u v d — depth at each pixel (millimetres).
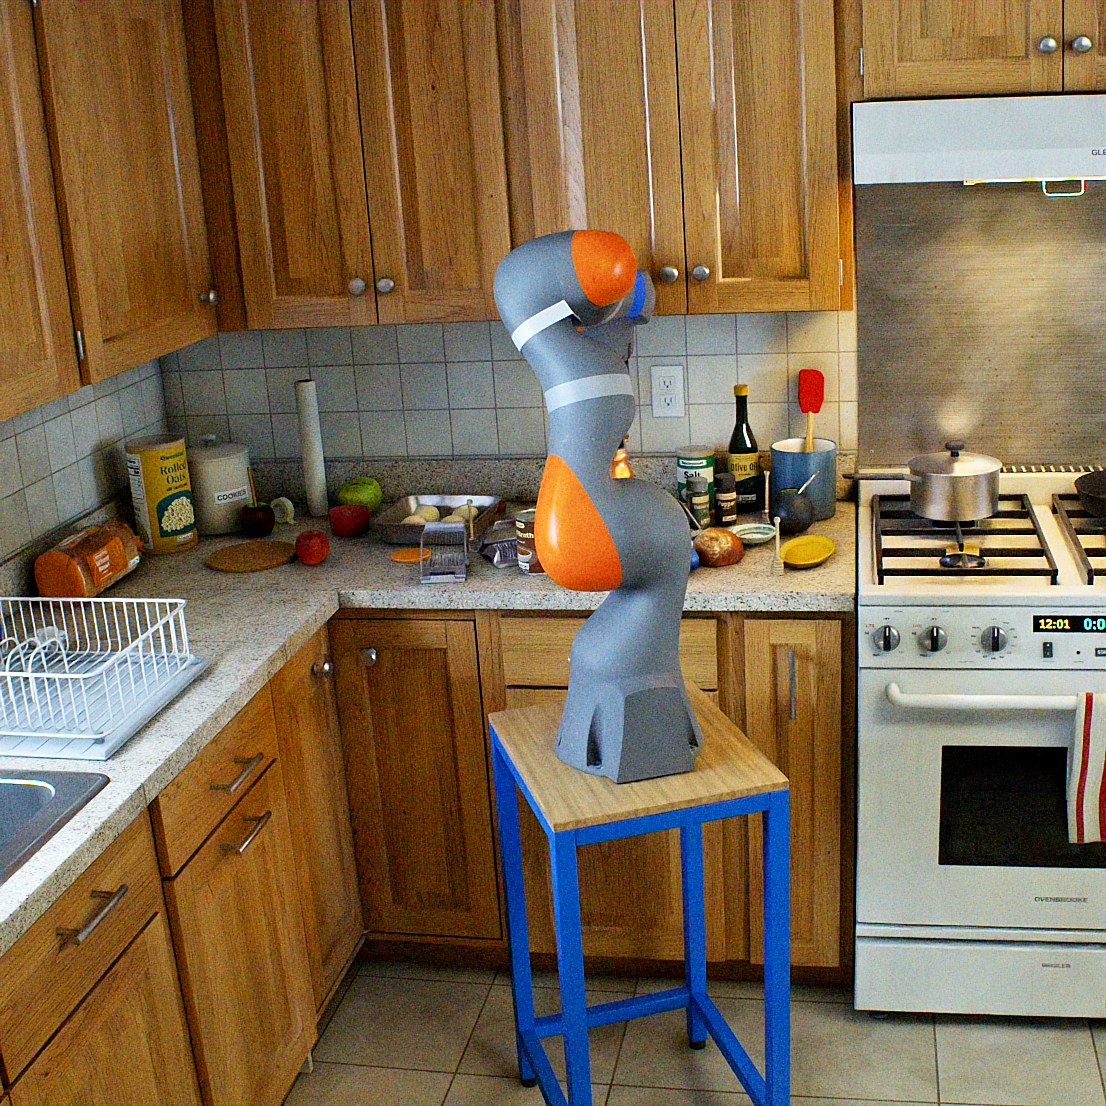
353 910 3008
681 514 2233
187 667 2416
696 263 2770
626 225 2776
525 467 3283
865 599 2566
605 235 2244
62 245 2411
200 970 2244
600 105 2717
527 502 3302
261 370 3352
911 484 2906
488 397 3264
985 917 2672
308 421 3233
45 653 2476
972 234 2950
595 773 2263
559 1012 2952
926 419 3083
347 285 2919
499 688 2833
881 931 2718
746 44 2632
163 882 2164
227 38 2814
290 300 2953
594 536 2169
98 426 3117
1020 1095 2589
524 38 2705
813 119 2648
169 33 2738
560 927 2173
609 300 2281
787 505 2897
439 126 2788
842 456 3134
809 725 2716
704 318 3116
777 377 3123
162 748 2119
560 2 2679
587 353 2228
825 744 2713
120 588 2879
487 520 3103
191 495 3125
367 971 3139
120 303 2572
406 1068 2802
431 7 2722
